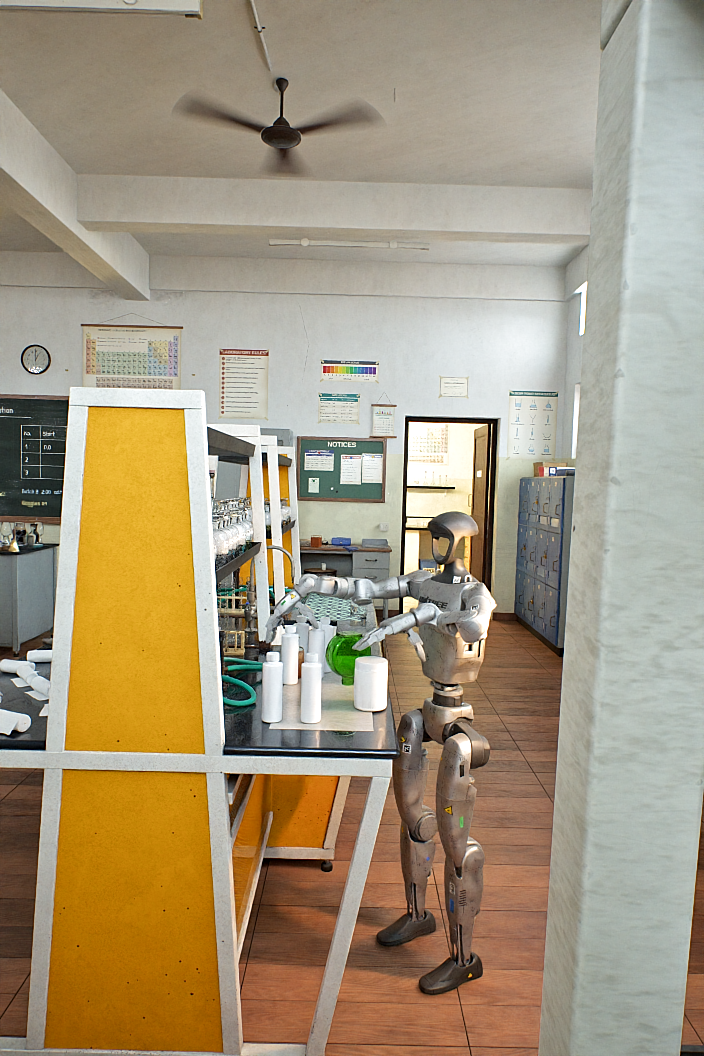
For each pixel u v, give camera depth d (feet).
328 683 7.109
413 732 7.241
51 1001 5.540
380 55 12.641
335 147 16.171
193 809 5.432
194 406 5.188
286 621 10.306
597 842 0.799
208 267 24.372
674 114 0.710
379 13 11.508
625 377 0.740
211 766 5.380
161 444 5.233
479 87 13.573
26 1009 6.354
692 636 0.772
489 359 24.799
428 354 24.781
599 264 0.803
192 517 5.248
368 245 18.892
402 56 12.653
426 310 24.673
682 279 0.728
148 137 15.926
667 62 0.704
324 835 8.733
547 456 25.044
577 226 18.083
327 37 12.167
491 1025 6.316
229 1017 5.528
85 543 5.284
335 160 16.825
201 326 24.691
